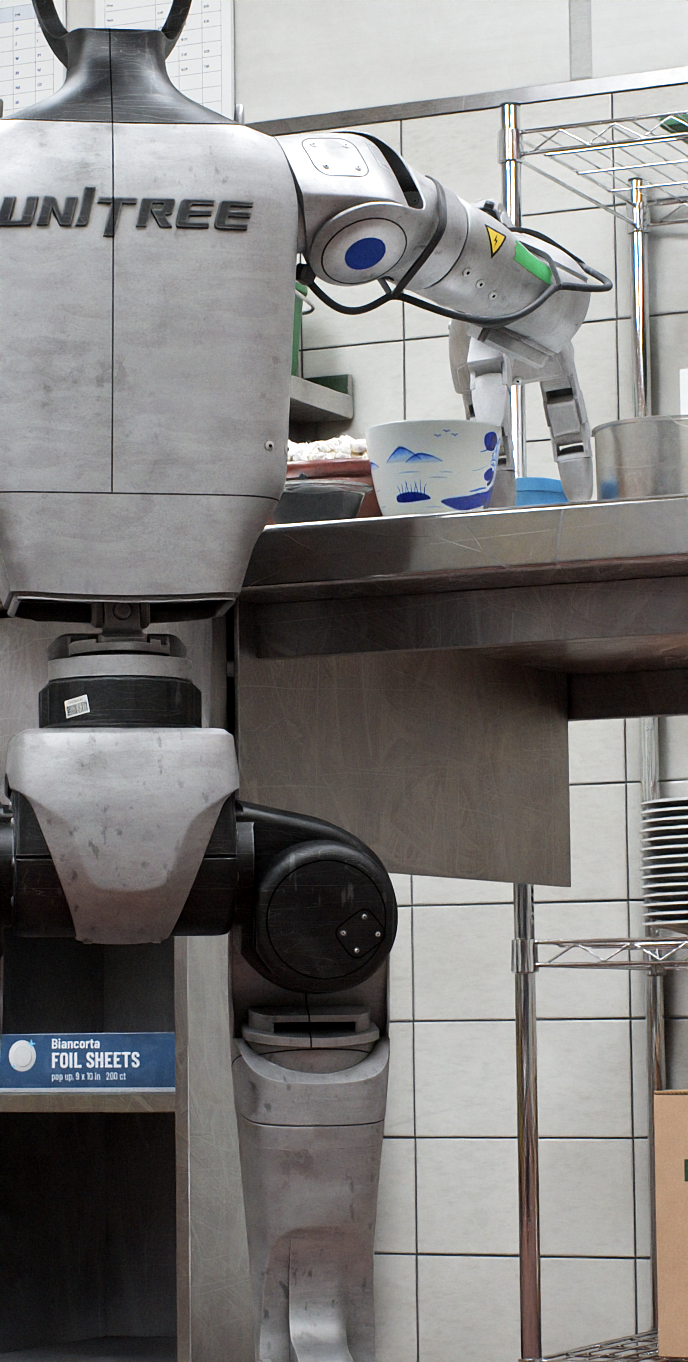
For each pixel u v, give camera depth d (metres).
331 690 2.391
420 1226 4.784
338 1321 2.130
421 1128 4.795
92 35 2.145
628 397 4.760
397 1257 4.794
